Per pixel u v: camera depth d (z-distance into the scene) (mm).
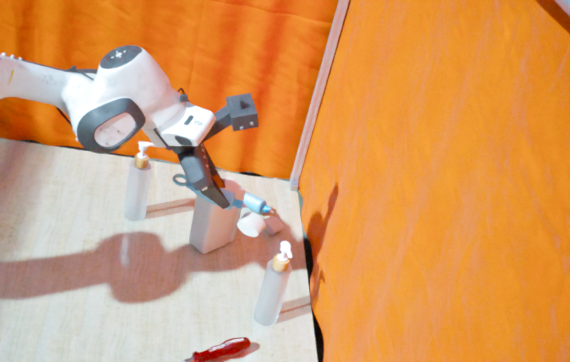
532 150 741
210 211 1564
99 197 1723
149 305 1477
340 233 1442
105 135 1168
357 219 1370
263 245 1709
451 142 961
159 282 1537
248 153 1908
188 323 1460
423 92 1101
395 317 1088
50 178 1741
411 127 1132
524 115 776
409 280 1052
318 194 1708
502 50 854
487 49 890
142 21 1677
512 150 789
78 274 1504
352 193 1395
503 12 859
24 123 1819
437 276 956
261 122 1859
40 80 1202
